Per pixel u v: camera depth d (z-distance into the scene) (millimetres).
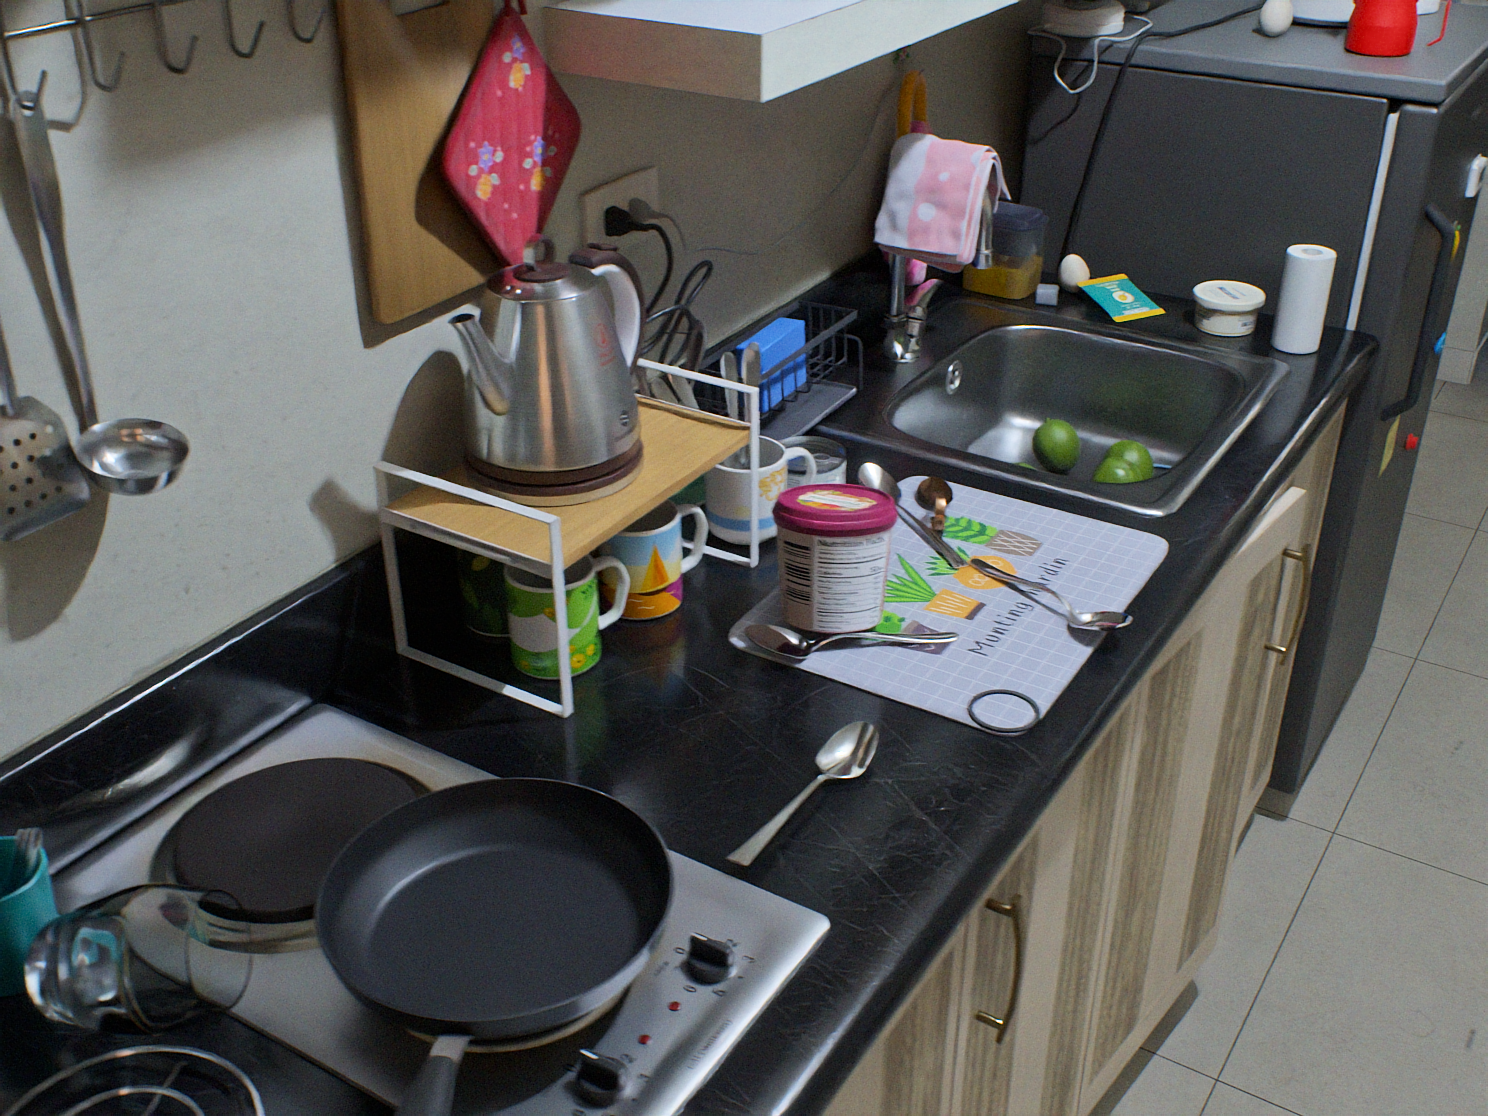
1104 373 2096
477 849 1152
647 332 1676
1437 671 2932
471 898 1109
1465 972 2260
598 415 1335
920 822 1217
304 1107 979
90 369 1096
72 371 1084
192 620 1238
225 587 1258
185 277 1144
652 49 1352
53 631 1128
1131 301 2167
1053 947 1541
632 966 997
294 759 1286
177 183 1116
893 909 1132
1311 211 2088
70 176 1043
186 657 1231
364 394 1334
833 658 1412
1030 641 1435
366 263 1295
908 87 1975
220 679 1251
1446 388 4067
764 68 1305
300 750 1297
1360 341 2071
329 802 1207
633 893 1107
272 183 1189
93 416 1103
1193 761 1789
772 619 1469
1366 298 2099
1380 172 2033
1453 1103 2056
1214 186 2143
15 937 1037
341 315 1287
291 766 1247
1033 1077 1618
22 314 1040
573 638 1370
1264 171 2099
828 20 1373
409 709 1350
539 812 1162
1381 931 2334
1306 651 2368
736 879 1154
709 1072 1002
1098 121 2192
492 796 1160
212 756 1266
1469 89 2091
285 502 1289
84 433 1093
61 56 1014
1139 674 1424
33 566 1099
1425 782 2642
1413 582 3214
